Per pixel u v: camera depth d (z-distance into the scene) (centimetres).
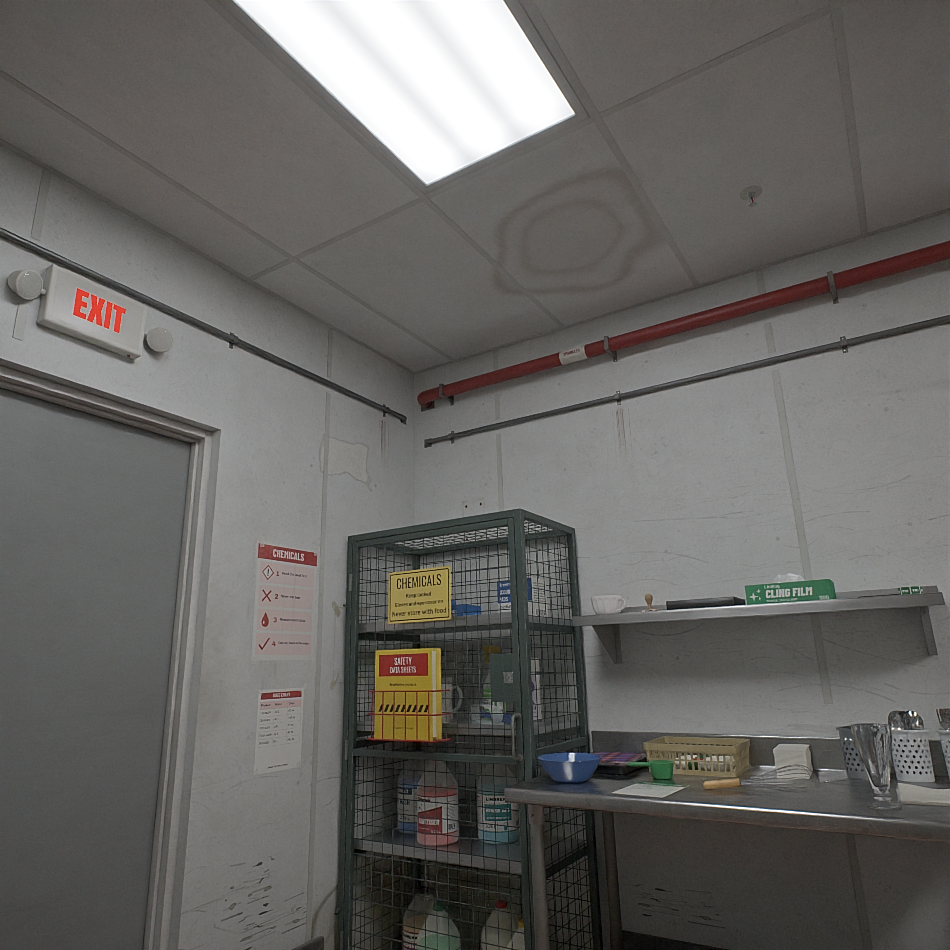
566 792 191.9
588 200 226.2
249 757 231.6
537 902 194.3
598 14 161.5
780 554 241.4
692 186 220.8
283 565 258.5
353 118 189.7
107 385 210.8
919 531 220.5
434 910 245.9
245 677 235.6
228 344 254.2
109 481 217.3
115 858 199.4
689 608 234.3
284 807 240.3
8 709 182.7
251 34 164.0
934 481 221.3
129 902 200.7
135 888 202.8
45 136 193.5
